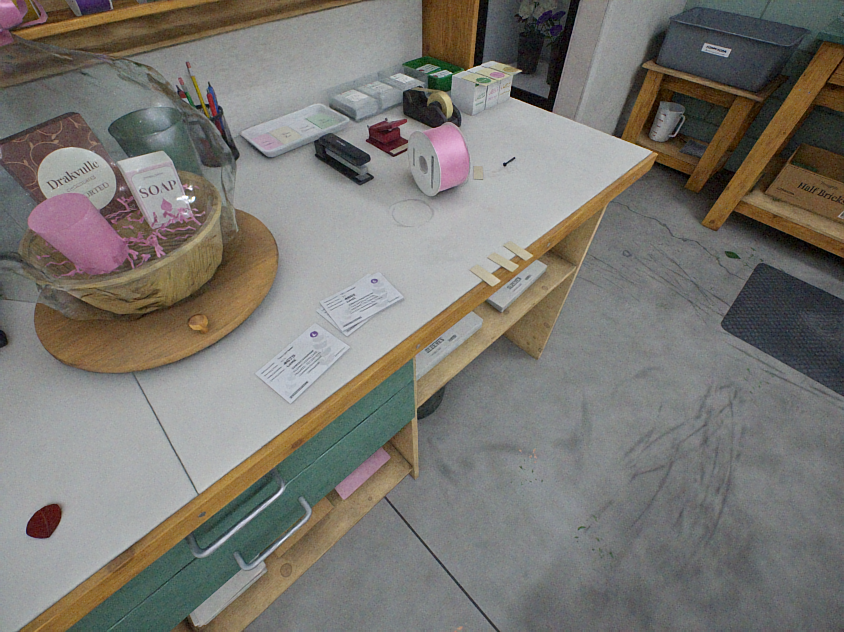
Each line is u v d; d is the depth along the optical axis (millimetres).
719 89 1914
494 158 824
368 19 953
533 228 674
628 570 1088
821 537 1132
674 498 1209
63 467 416
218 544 462
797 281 1799
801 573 1075
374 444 743
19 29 483
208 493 401
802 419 1372
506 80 966
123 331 497
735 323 1640
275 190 751
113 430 443
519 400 1428
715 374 1493
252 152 845
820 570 1079
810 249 1958
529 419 1381
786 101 1571
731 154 2333
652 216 2130
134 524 381
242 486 430
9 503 392
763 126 2191
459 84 927
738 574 1077
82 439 436
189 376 488
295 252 636
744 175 1819
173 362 502
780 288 1770
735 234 2033
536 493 1223
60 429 443
